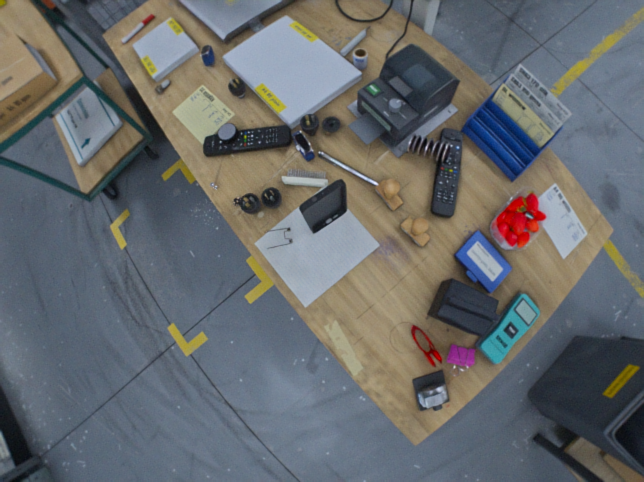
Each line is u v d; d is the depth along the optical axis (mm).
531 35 1754
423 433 609
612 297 1415
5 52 911
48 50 974
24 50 910
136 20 880
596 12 1771
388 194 646
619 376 947
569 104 1642
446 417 613
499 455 1309
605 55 1702
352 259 687
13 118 923
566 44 1732
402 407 624
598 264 1455
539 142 620
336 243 695
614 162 1557
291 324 1501
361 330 660
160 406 1449
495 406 1365
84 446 1416
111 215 1661
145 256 1602
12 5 1025
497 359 600
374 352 650
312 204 533
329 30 806
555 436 1302
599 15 1765
